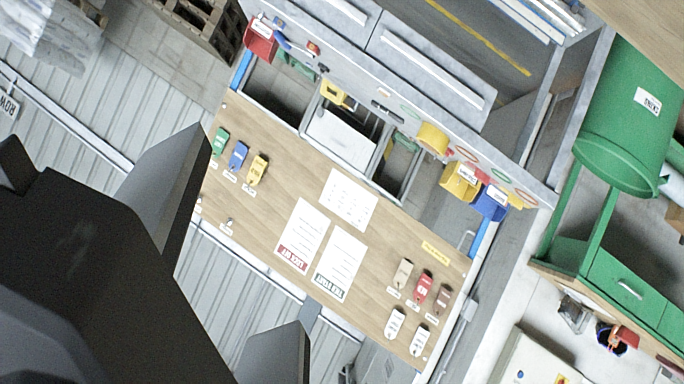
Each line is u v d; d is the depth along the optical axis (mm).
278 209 2304
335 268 2301
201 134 147
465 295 3392
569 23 1912
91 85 6688
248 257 6638
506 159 1719
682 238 2790
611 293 2289
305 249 2302
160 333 84
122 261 80
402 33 1745
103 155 6646
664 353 2307
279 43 2021
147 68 6665
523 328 2891
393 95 1771
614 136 1901
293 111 6604
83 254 76
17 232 74
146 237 87
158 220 114
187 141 142
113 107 6658
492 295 3037
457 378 2983
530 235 2897
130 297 80
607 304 2267
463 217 4021
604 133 1925
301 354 165
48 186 82
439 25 3688
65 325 68
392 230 2304
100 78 6661
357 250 2302
